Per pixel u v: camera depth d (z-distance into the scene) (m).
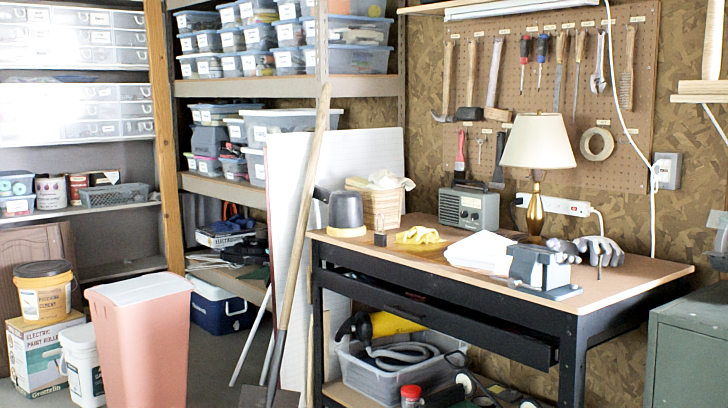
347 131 2.779
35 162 3.712
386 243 2.284
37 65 3.404
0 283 3.255
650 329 1.740
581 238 2.073
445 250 2.225
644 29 2.088
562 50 2.272
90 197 3.654
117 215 4.042
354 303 2.774
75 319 3.123
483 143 2.653
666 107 2.086
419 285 2.120
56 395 3.049
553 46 2.352
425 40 2.871
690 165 2.049
